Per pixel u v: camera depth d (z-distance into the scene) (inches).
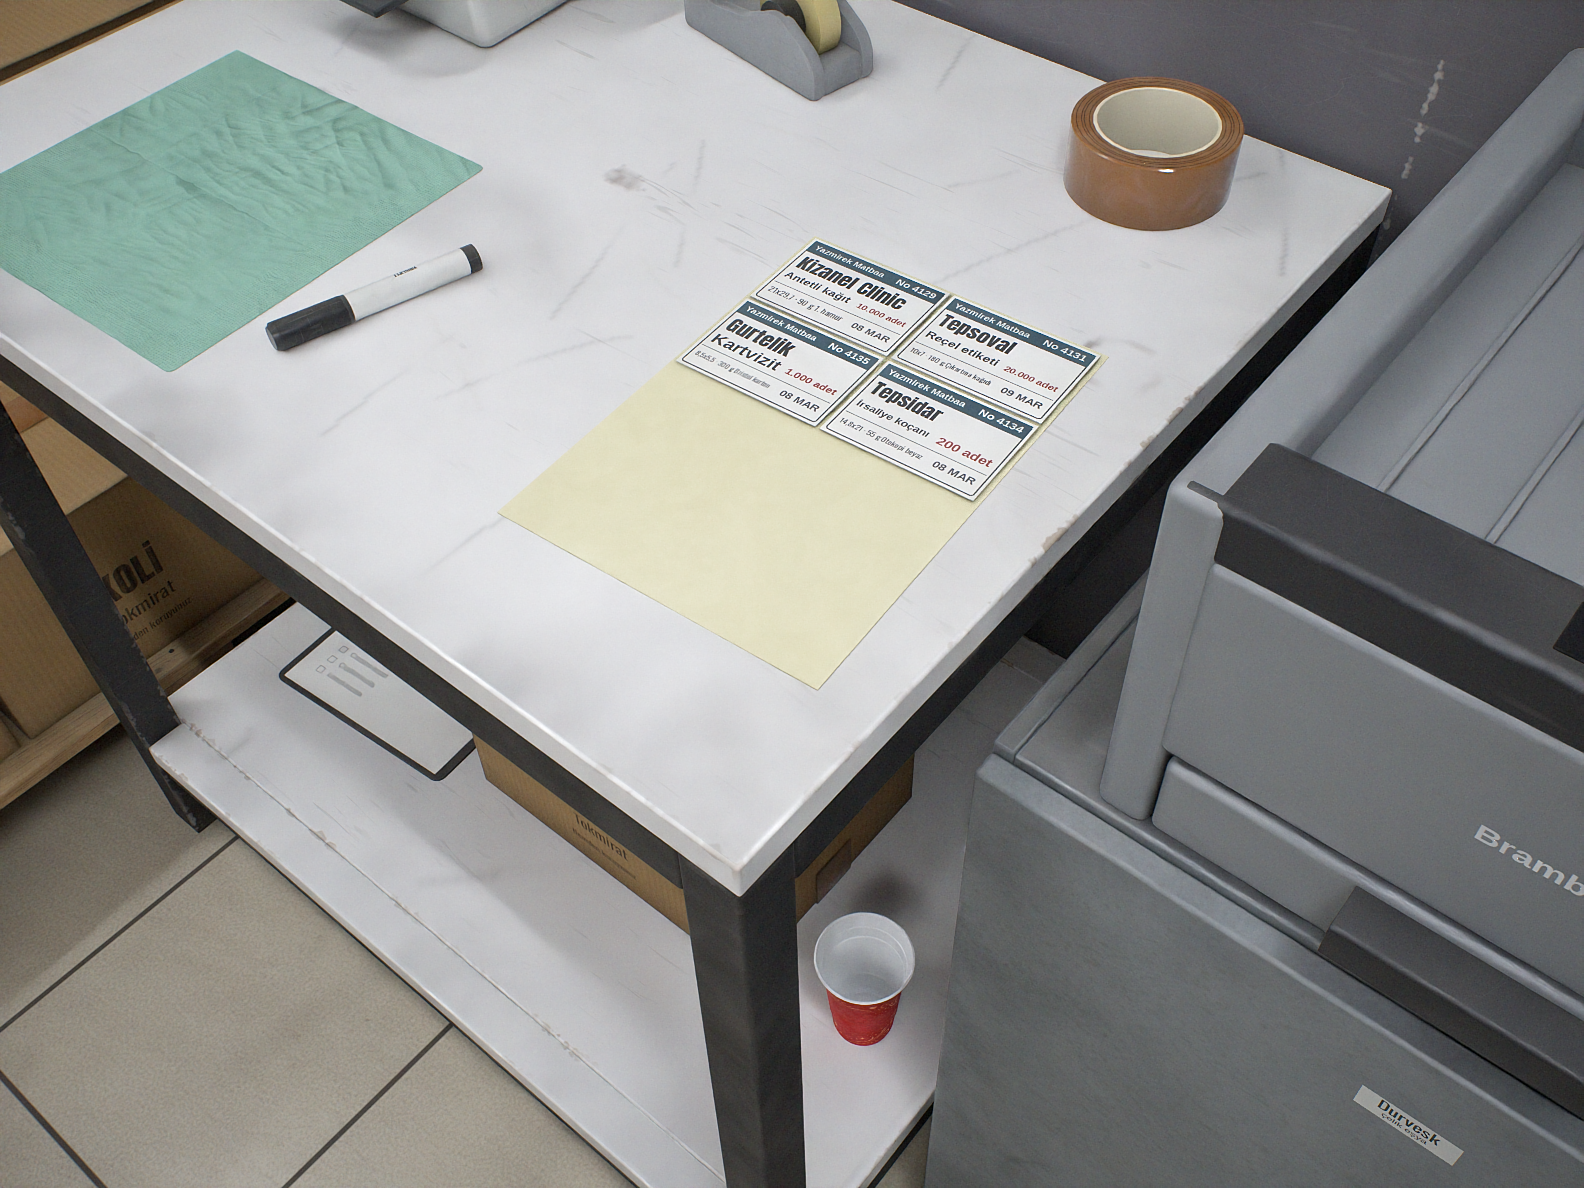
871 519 31.54
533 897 53.52
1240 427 24.35
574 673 29.08
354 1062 56.30
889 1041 49.75
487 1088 55.53
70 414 36.44
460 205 39.21
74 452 57.57
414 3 44.74
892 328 35.47
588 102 42.30
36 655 57.55
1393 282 26.56
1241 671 25.21
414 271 36.35
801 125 41.33
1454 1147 28.18
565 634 29.72
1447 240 27.26
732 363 34.77
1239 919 29.00
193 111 42.22
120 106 42.56
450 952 52.19
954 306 35.95
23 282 37.40
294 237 38.37
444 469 32.83
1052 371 34.35
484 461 32.96
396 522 31.81
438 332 35.87
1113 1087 35.95
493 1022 50.48
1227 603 24.40
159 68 43.85
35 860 62.29
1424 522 22.92
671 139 41.02
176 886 61.34
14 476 47.96
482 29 43.54
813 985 51.10
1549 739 21.83
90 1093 55.78
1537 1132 26.33
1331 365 25.23
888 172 39.80
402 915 53.17
